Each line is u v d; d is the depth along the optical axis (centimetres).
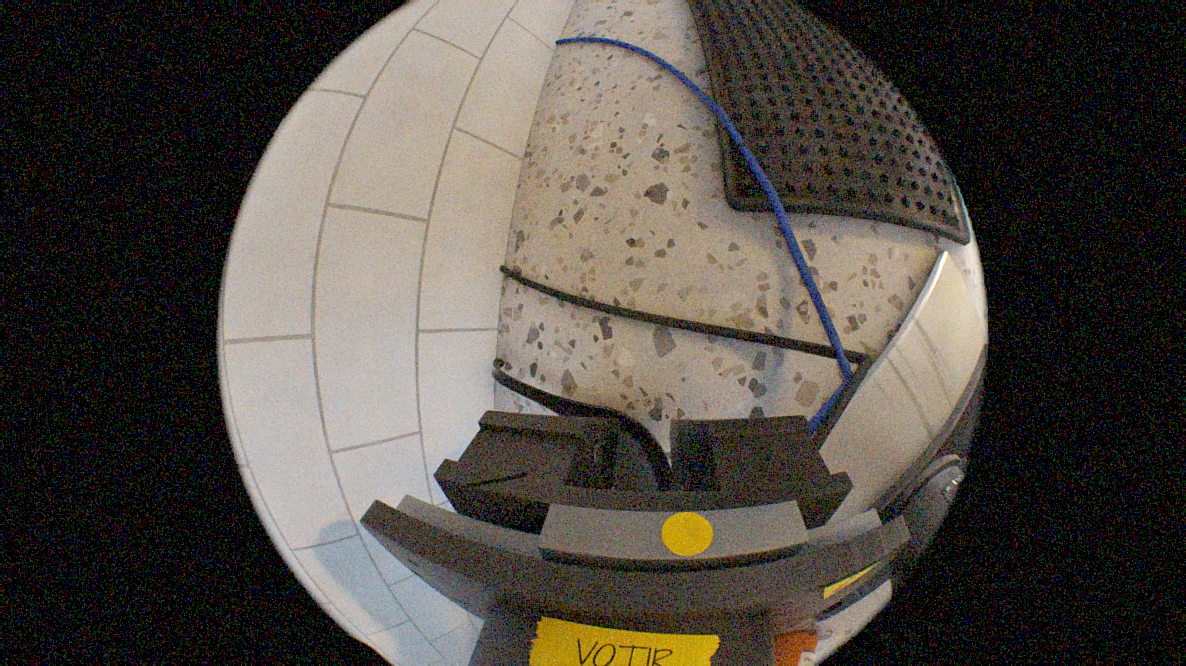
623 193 16.4
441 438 19.2
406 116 11.4
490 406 23.4
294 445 8.8
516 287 21.6
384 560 13.5
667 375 15.5
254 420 6.1
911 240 7.6
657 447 12.4
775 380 12.4
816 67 7.9
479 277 20.4
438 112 13.2
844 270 10.2
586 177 17.7
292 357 9.0
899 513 6.0
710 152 13.3
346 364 12.3
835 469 9.6
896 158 6.5
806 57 7.8
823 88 7.9
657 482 13.2
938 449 5.4
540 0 14.0
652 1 12.9
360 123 8.9
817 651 7.1
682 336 15.0
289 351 8.8
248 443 5.2
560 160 18.9
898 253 8.2
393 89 9.6
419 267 15.9
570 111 18.3
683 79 12.8
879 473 8.2
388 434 15.2
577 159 18.1
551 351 19.9
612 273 17.1
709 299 14.1
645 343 16.2
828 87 8.0
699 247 14.2
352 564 10.7
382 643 9.1
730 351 13.7
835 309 10.6
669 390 15.5
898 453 7.6
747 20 9.1
